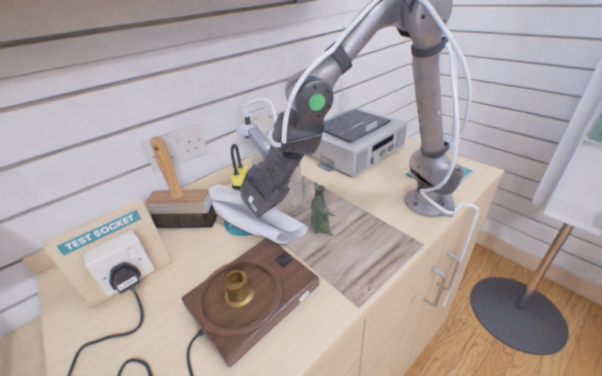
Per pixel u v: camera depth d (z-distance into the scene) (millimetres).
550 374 1156
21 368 603
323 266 606
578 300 1393
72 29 542
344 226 697
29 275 655
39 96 549
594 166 869
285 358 468
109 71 604
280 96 916
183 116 741
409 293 686
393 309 650
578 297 1405
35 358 617
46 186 611
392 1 454
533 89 1231
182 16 663
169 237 715
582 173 897
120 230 544
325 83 456
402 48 1235
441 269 813
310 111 468
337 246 647
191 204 687
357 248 639
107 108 627
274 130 523
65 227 664
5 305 647
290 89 482
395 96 1345
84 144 636
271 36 814
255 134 630
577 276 1387
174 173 661
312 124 489
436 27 462
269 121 888
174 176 664
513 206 1480
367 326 574
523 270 1548
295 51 886
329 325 506
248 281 557
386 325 664
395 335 761
